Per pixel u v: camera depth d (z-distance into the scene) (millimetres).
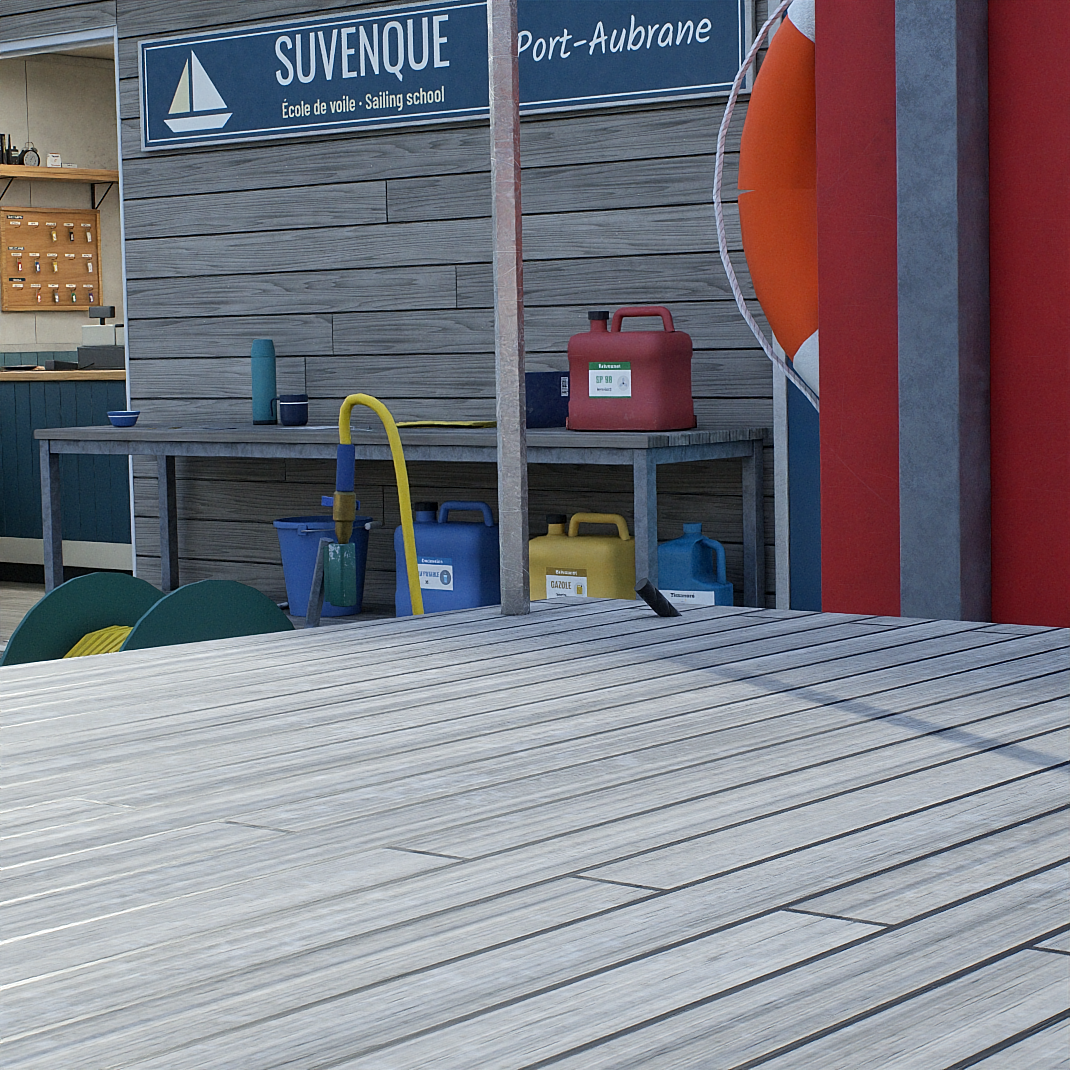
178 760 1245
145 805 1124
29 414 10409
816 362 3020
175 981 809
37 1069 712
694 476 6323
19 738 1326
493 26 1837
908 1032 734
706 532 6312
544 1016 759
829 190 2968
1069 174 2767
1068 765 1179
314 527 6640
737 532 6251
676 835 1032
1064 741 1248
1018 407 2830
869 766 1187
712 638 1704
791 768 1186
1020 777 1150
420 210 6849
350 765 1220
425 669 1573
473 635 1750
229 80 7254
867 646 1643
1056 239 2783
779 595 6100
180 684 1526
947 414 2799
